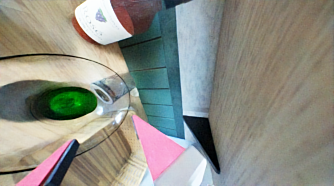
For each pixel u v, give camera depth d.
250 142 0.088
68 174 0.180
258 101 0.077
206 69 0.249
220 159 0.183
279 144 0.059
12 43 0.130
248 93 0.090
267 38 0.069
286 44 0.056
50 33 0.159
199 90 0.291
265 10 0.073
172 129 0.465
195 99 0.316
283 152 0.057
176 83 0.296
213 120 0.245
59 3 0.171
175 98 0.333
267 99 0.068
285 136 0.056
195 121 0.325
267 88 0.068
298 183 0.051
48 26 0.158
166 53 0.254
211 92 0.275
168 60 0.263
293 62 0.052
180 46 0.241
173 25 0.213
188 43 0.230
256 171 0.081
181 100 0.328
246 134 0.094
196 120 0.329
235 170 0.119
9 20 0.129
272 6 0.067
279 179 0.060
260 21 0.077
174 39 0.228
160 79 0.320
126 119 0.277
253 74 0.083
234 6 0.128
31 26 0.143
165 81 0.317
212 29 0.200
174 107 0.361
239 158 0.109
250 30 0.090
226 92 0.150
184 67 0.268
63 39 0.173
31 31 0.143
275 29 0.063
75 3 0.191
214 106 0.234
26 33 0.139
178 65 0.261
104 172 0.249
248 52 0.092
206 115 0.337
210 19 0.193
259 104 0.076
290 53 0.053
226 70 0.151
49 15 0.159
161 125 0.479
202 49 0.227
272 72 0.064
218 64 0.201
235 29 0.122
